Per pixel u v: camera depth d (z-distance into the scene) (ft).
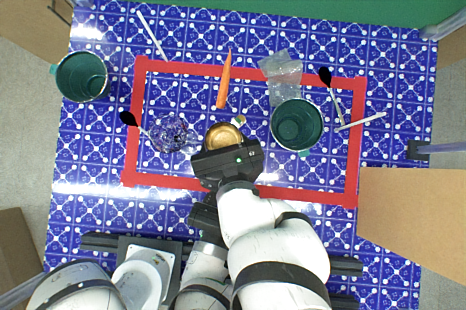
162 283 1.725
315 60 2.148
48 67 5.135
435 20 2.023
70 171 2.122
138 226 2.111
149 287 1.643
